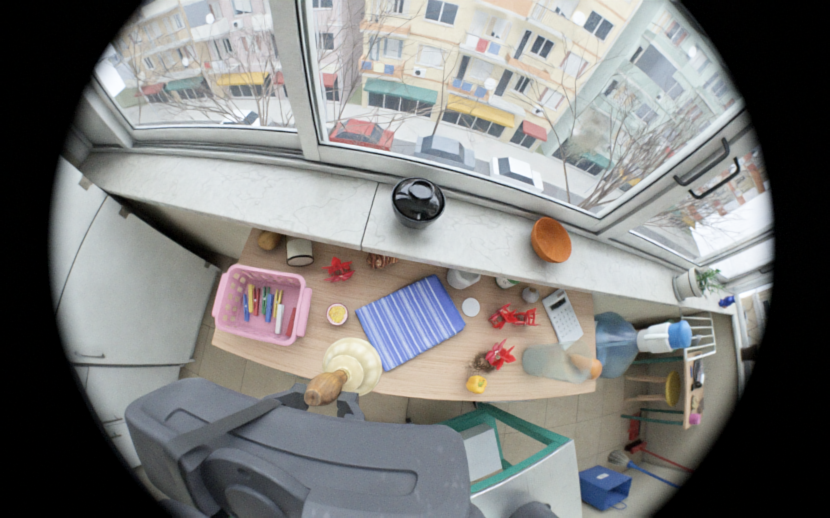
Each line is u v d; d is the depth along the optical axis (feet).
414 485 0.225
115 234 1.459
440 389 1.603
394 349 1.654
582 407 3.933
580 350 1.899
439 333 1.742
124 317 1.607
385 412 3.521
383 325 1.719
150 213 2.558
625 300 2.889
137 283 1.857
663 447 2.810
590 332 2.000
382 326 1.716
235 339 1.469
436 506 0.181
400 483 0.228
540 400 3.945
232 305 1.471
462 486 0.216
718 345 2.530
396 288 1.893
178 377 2.866
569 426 3.712
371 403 3.554
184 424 0.219
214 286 3.823
